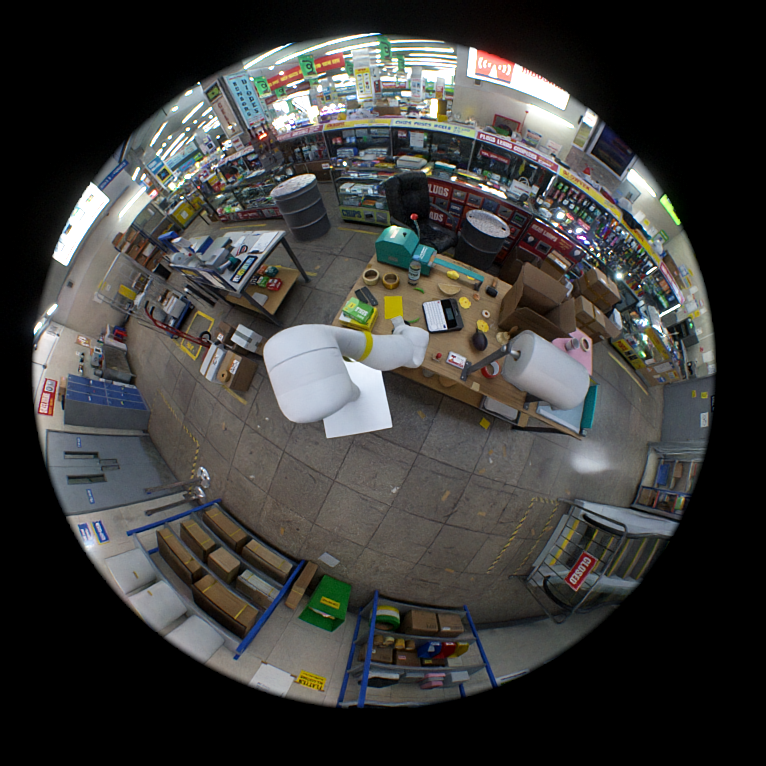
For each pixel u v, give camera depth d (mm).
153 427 1966
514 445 1543
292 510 1588
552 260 1180
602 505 1015
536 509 1327
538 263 1469
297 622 753
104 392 1180
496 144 1065
